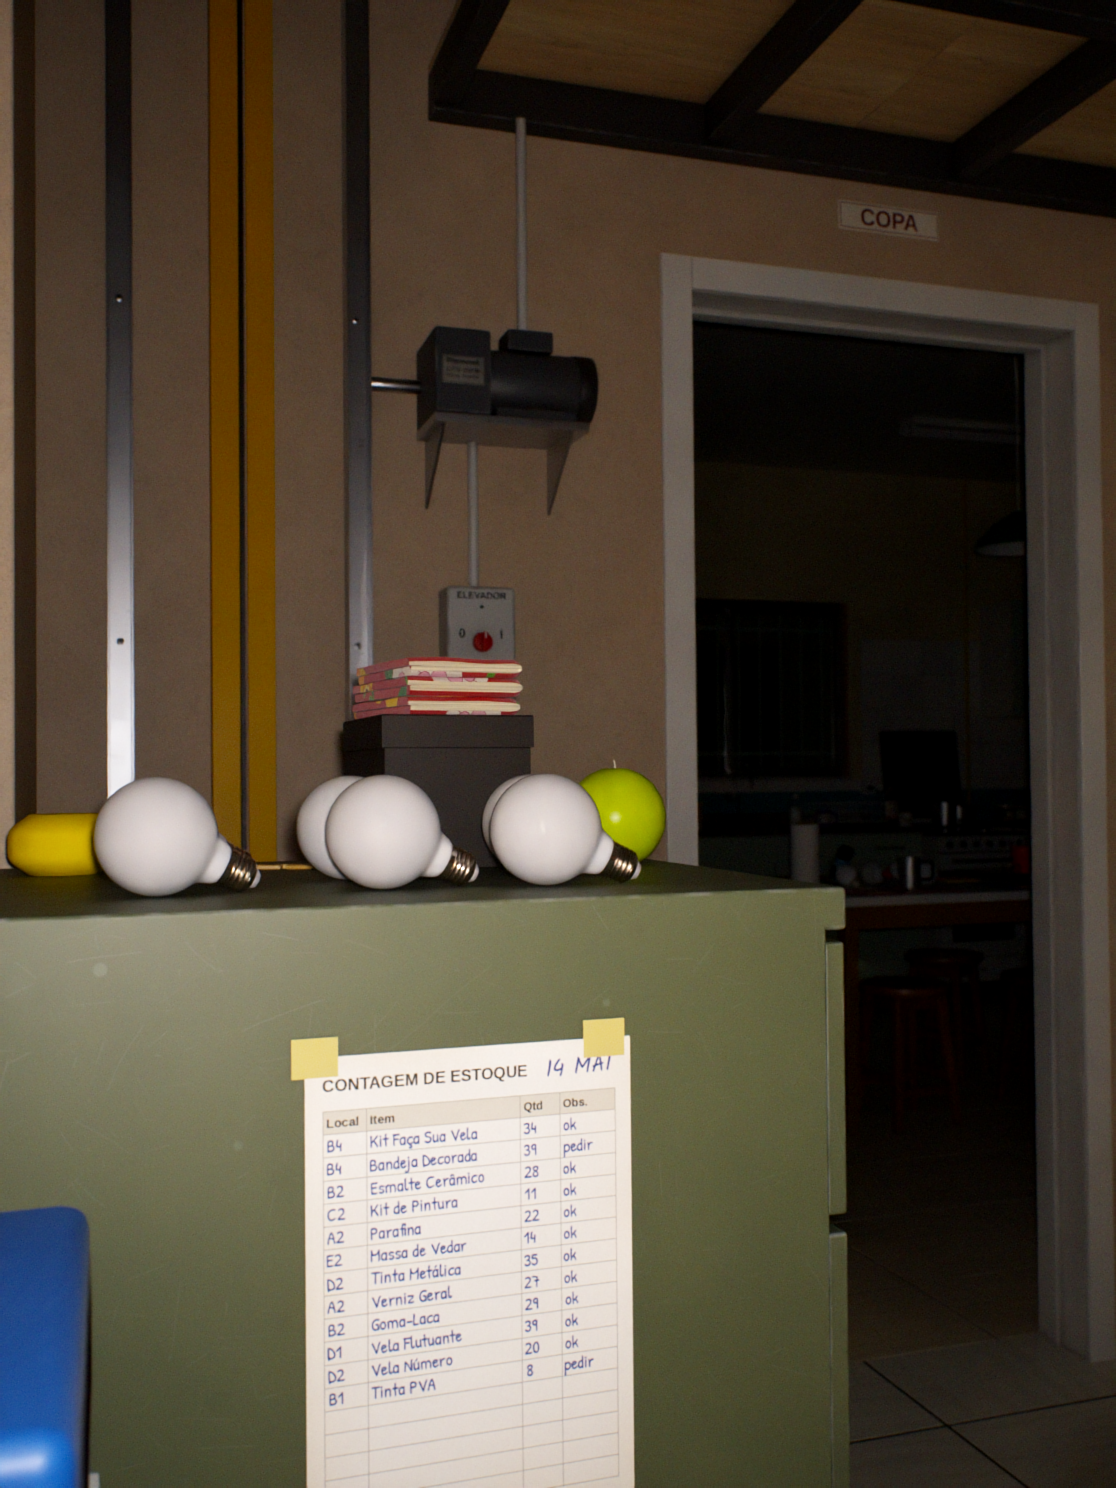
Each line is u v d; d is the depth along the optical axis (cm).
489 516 238.6
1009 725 807.5
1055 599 281.9
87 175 219.2
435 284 236.5
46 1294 52.6
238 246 223.4
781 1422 91.9
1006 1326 291.0
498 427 225.6
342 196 230.8
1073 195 271.6
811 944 93.3
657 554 248.2
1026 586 814.0
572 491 243.5
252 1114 81.6
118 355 218.5
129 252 219.4
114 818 87.8
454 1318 85.0
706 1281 90.4
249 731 220.4
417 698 116.4
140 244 221.5
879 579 783.3
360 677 127.8
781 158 251.9
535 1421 86.5
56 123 217.9
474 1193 85.6
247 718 225.2
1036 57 232.2
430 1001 85.1
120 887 99.3
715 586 751.6
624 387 246.9
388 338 233.7
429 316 236.0
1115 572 279.3
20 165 137.3
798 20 213.5
